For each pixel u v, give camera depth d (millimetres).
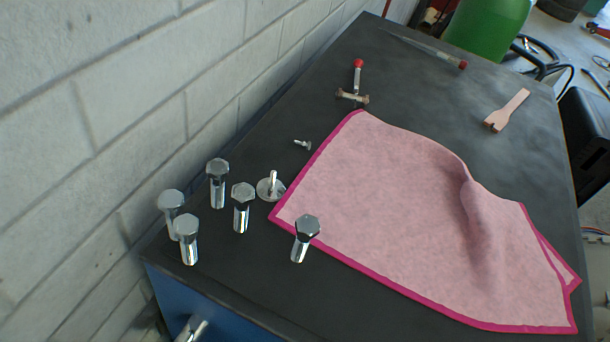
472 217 371
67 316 316
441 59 663
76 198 268
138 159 325
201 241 317
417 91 564
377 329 293
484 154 487
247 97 506
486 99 594
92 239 308
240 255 315
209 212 339
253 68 481
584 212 1948
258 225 340
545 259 369
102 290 358
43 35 186
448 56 646
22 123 197
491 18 947
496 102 595
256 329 297
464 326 309
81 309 334
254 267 310
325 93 510
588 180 1777
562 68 1503
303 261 324
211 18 336
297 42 603
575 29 4458
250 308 288
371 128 457
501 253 354
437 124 513
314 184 386
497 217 374
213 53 368
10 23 165
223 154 515
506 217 381
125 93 271
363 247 343
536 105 620
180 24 297
